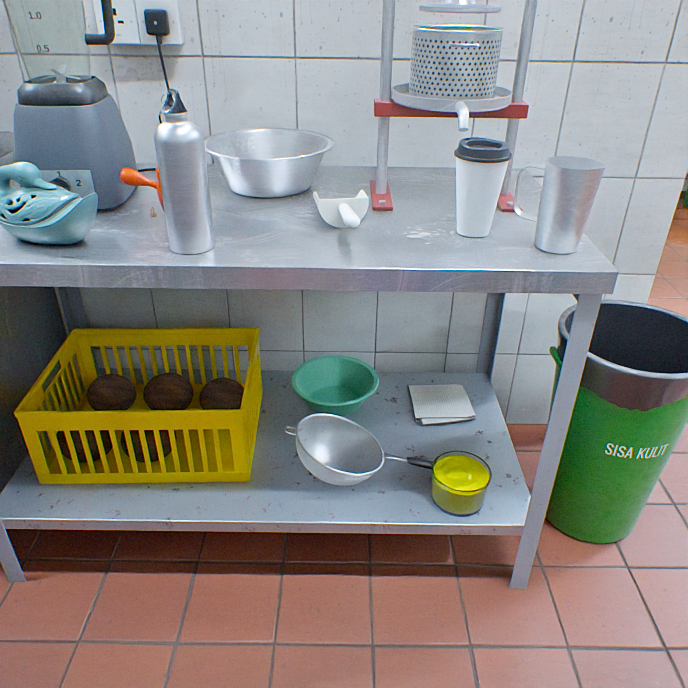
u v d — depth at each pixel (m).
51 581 1.353
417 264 0.951
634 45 1.307
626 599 1.332
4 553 1.300
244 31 1.297
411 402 1.606
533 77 1.341
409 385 1.654
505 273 0.940
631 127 1.396
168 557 1.412
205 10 1.277
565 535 1.484
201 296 1.629
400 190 1.280
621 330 1.445
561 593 1.343
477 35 1.021
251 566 1.395
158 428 1.262
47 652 1.212
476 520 1.259
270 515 1.264
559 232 0.972
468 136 1.408
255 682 1.166
